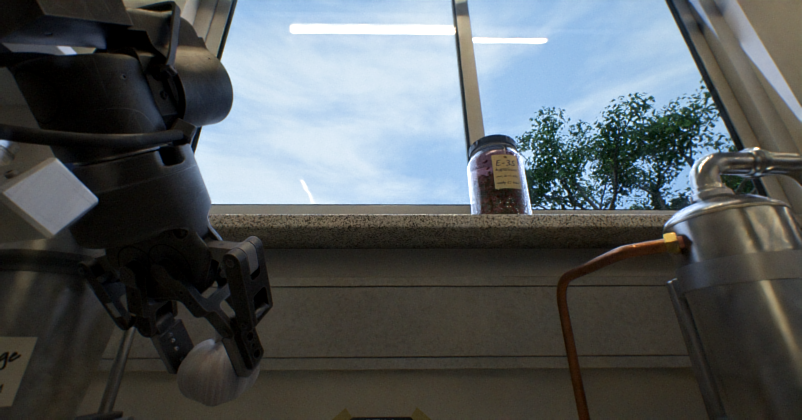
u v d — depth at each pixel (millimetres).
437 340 561
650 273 658
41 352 252
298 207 756
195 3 996
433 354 553
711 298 267
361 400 564
